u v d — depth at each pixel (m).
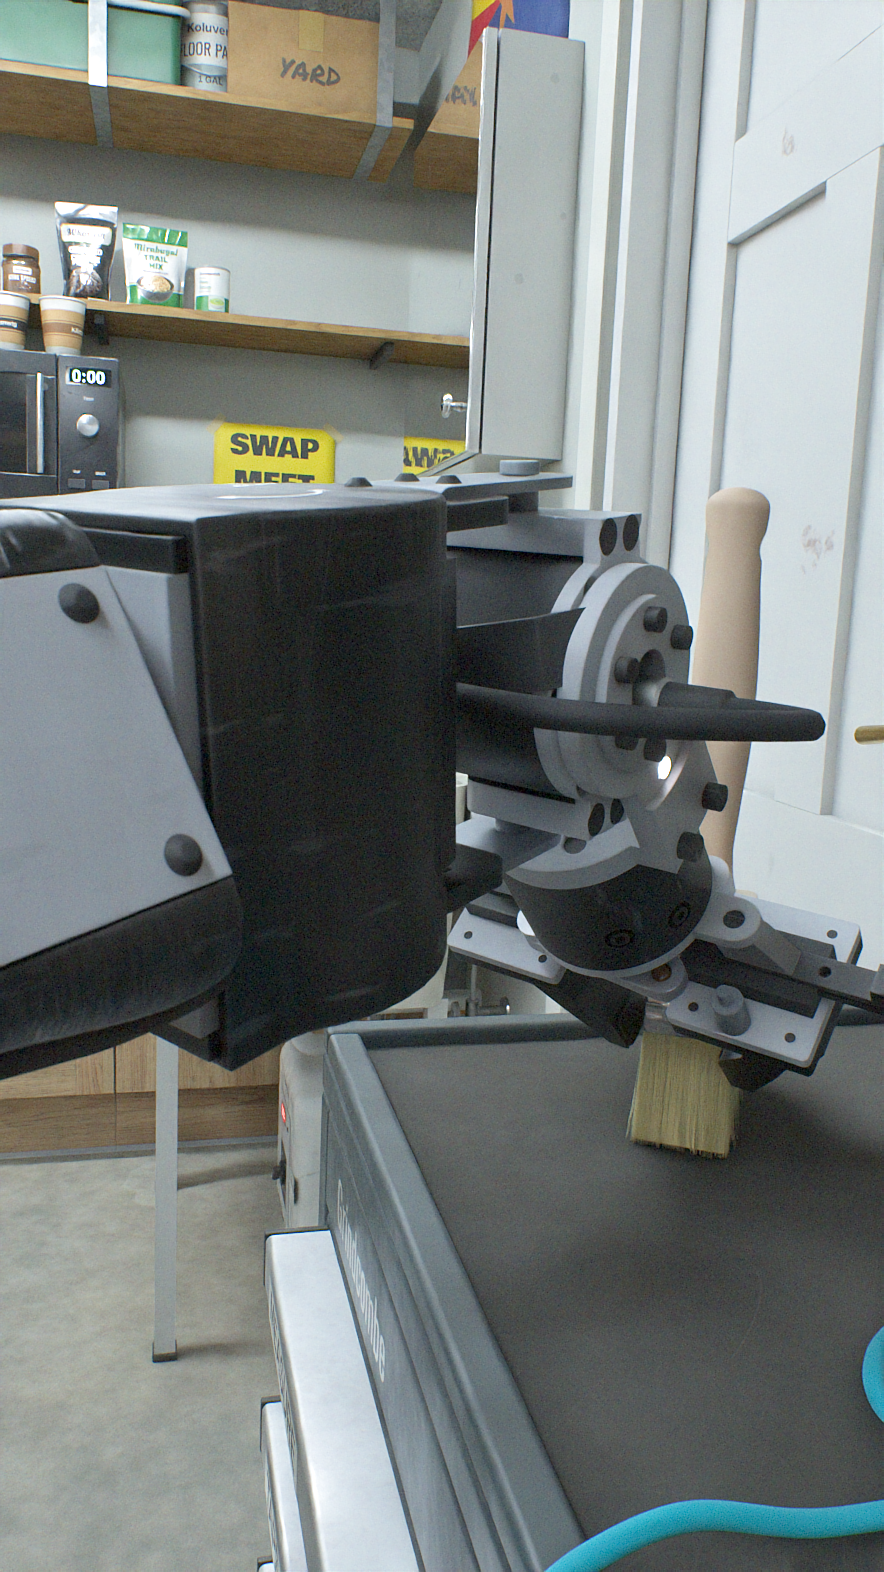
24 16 2.150
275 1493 0.432
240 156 2.487
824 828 1.150
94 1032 0.149
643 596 0.248
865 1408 0.276
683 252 1.447
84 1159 2.290
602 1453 0.257
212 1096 2.358
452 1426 0.275
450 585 0.219
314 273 2.652
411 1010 1.970
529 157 1.593
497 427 1.639
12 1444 1.516
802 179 1.199
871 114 1.082
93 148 2.508
